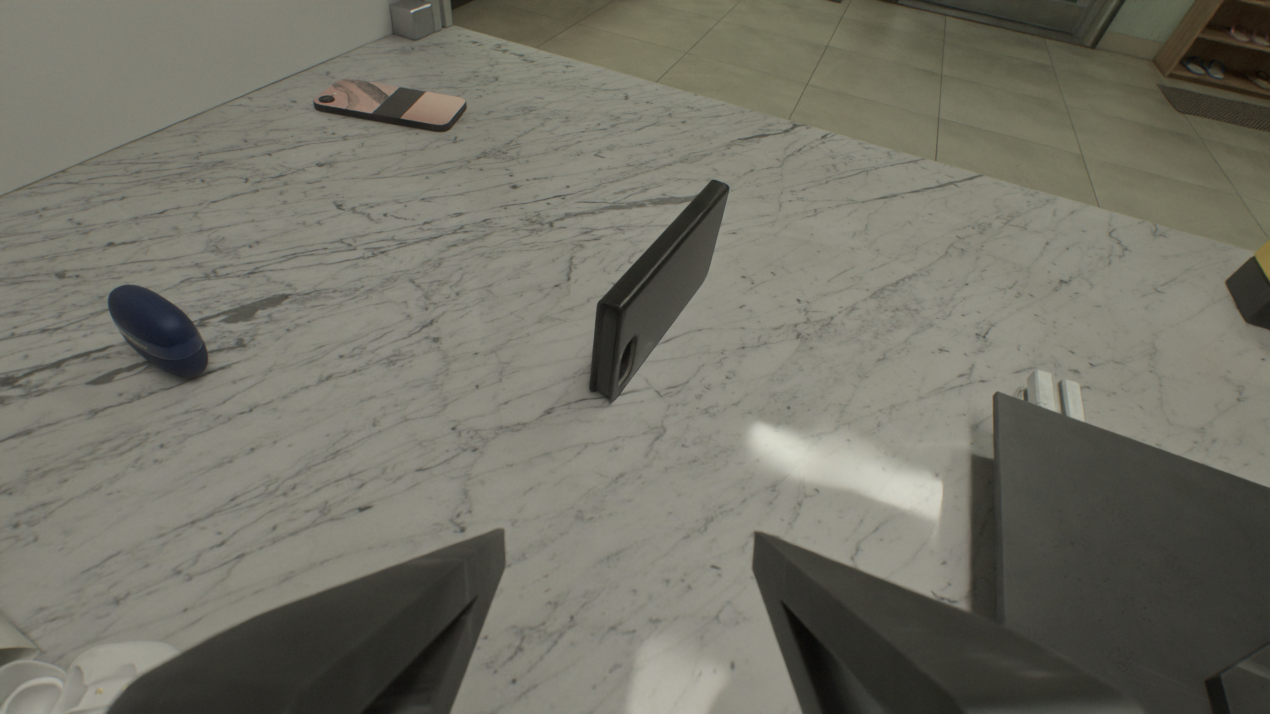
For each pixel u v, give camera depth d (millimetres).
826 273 519
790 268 519
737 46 3028
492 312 441
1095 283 553
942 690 67
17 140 470
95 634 269
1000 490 333
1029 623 281
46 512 304
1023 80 3129
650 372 416
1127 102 3062
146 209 482
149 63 537
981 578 334
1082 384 454
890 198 623
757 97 2602
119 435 339
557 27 2943
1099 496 337
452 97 661
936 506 364
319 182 534
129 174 512
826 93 2717
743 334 453
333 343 404
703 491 354
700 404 400
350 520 318
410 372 393
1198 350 499
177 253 449
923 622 85
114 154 530
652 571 316
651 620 299
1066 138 2648
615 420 383
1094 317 516
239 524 310
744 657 291
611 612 299
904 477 376
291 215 496
